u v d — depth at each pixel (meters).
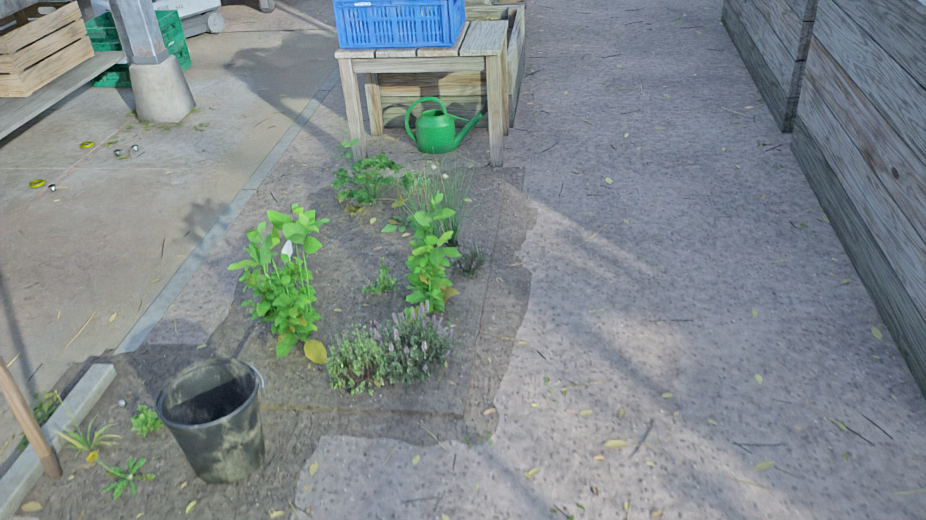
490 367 1.823
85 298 2.183
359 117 2.694
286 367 1.845
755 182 2.516
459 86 2.941
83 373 1.898
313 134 3.083
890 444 1.553
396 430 1.668
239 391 1.633
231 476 1.557
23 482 1.568
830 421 1.616
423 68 2.566
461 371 1.788
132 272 2.287
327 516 1.488
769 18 3.028
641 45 3.768
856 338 1.834
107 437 1.700
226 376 1.620
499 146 2.683
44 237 2.500
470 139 2.947
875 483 1.474
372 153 2.893
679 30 3.929
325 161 2.859
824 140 2.340
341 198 2.389
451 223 2.225
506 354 1.861
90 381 1.819
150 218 2.565
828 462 1.525
